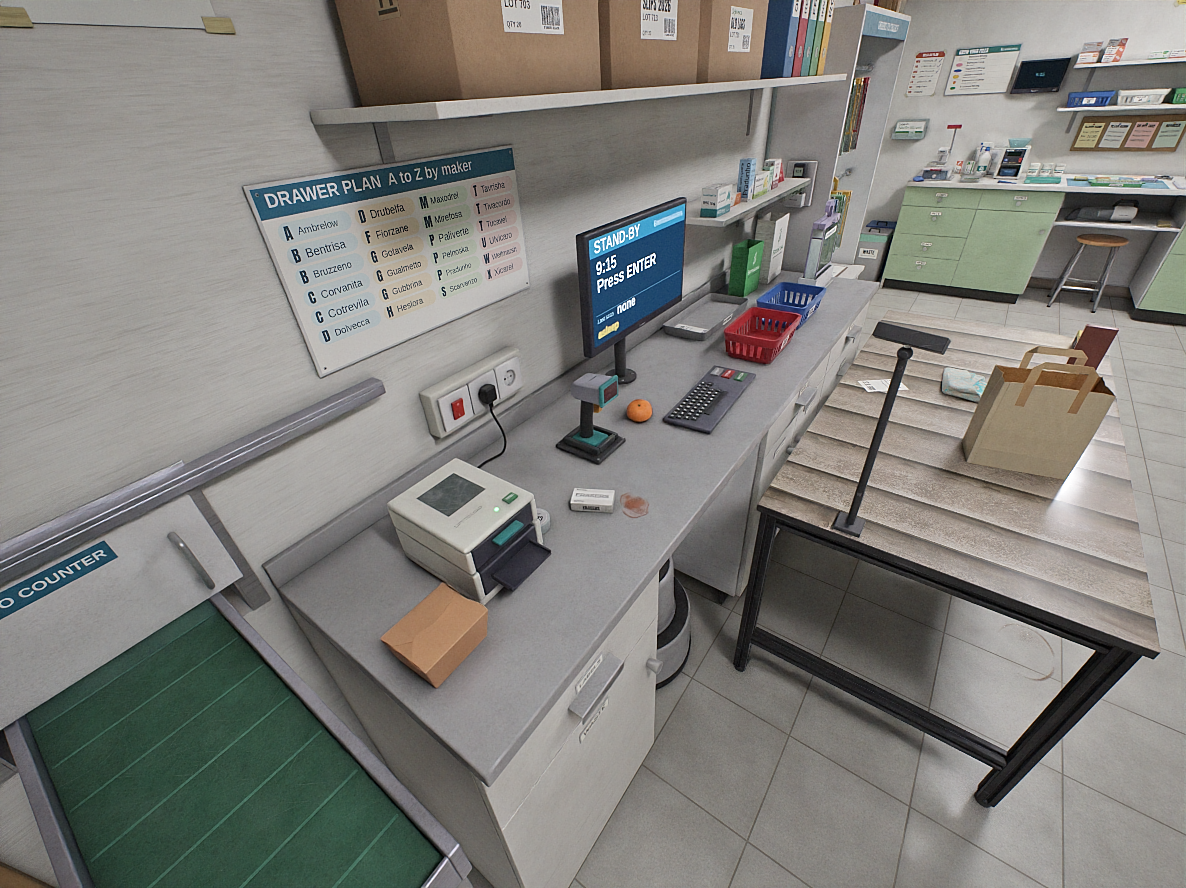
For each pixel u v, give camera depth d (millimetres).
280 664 755
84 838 604
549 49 768
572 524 1061
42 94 567
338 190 842
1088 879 1249
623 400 1472
